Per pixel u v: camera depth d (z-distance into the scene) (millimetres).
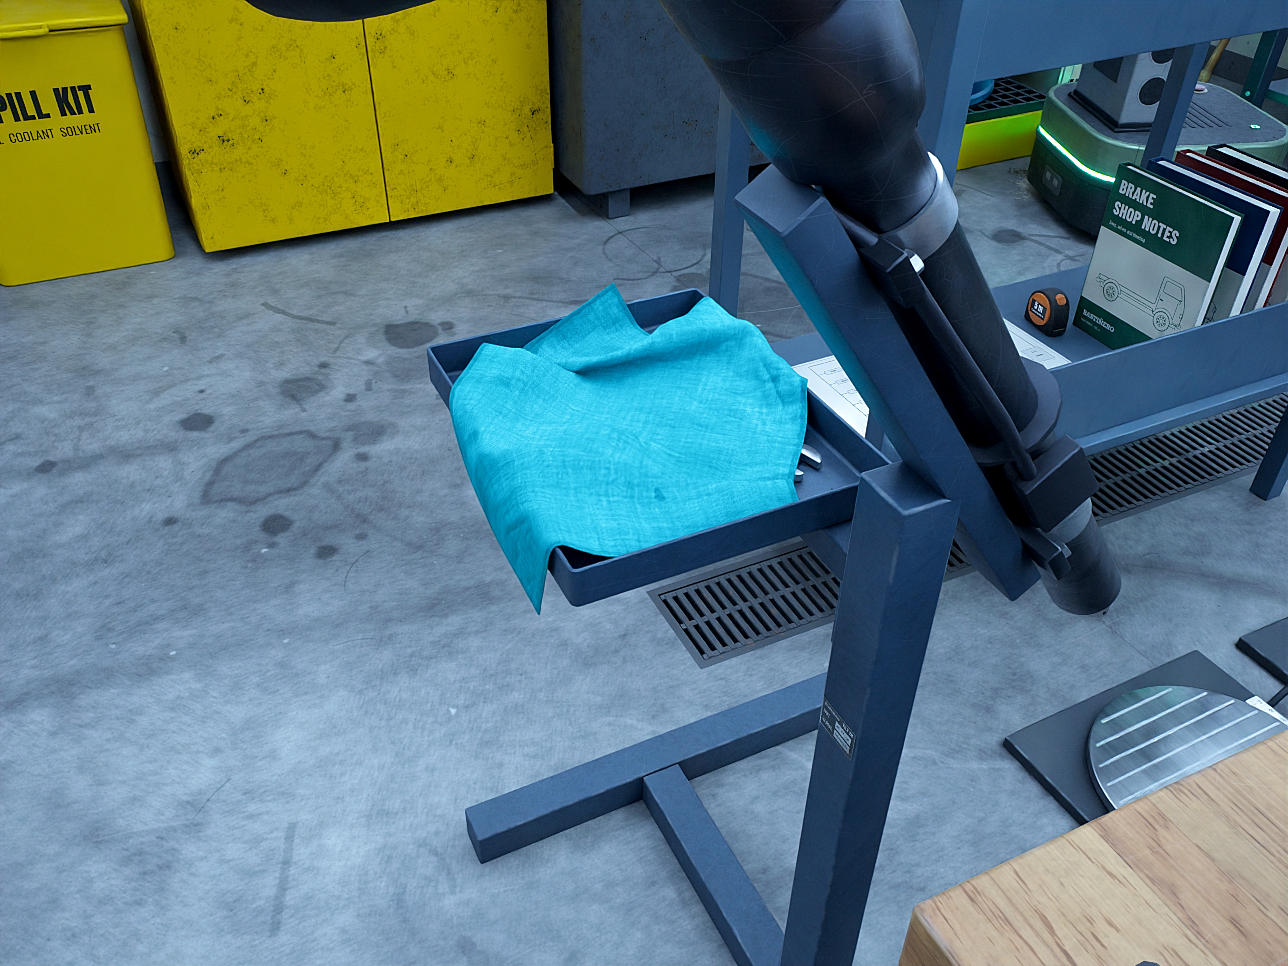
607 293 1019
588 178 2701
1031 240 2747
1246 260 1628
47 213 2412
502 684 1566
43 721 1505
